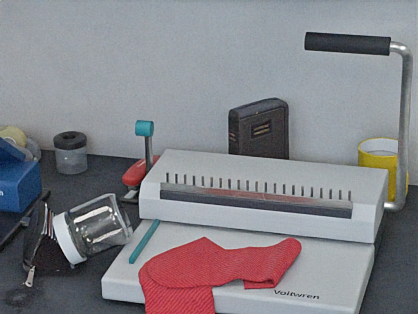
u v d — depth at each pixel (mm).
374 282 1840
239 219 1890
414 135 2112
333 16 2064
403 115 1838
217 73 2161
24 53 2245
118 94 2229
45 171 2223
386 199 1967
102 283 1783
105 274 1791
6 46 2249
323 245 1860
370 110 2114
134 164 2124
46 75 2252
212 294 1739
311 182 1915
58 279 1864
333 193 1878
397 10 2031
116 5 2159
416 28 2035
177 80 2187
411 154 2128
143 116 2234
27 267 1859
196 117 2207
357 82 2100
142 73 2199
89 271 1884
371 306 1778
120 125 2254
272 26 2099
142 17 2155
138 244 1851
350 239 1854
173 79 2188
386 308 1772
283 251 1797
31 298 1813
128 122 2247
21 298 1815
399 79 2078
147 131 1956
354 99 2114
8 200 2019
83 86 2241
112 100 2237
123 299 1784
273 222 1877
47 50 2231
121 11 2161
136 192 2120
